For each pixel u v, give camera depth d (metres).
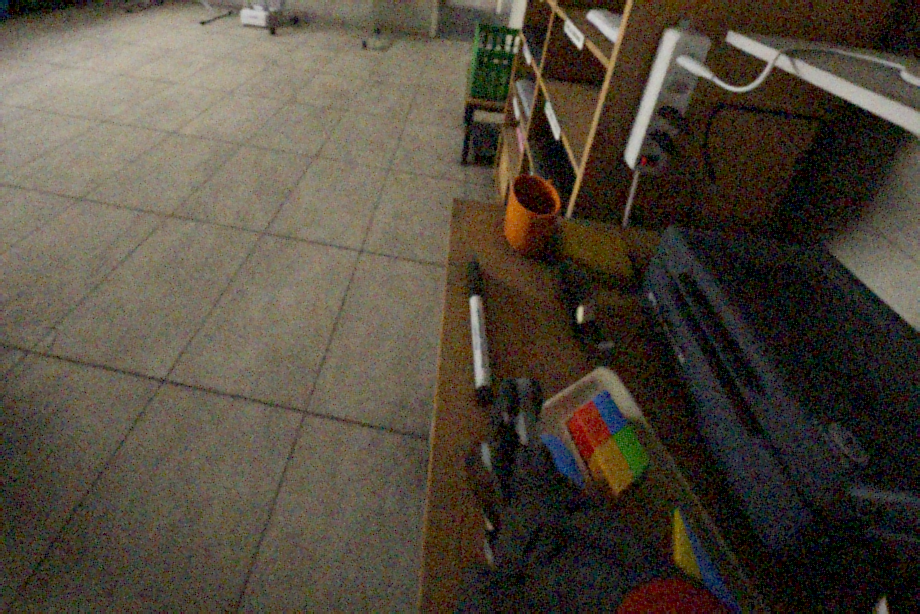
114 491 0.660
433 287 1.089
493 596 0.106
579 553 0.113
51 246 1.076
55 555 0.591
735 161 0.538
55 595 0.559
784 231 0.569
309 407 0.799
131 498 0.655
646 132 0.503
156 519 0.636
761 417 0.272
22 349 0.839
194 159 1.487
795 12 0.464
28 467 0.675
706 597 0.092
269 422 0.769
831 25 0.464
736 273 0.353
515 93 1.293
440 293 1.074
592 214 0.596
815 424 0.245
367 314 0.996
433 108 2.098
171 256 1.088
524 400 0.201
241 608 0.566
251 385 0.824
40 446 0.701
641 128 0.509
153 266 1.054
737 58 0.491
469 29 3.689
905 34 0.448
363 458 0.735
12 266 1.010
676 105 0.486
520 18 2.634
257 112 1.858
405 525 0.660
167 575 0.586
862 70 0.344
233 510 0.655
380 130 1.830
